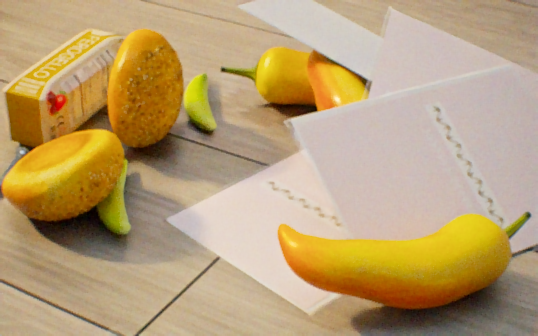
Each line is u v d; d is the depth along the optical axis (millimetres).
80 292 529
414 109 594
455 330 507
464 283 505
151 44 626
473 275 506
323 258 494
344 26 720
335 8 859
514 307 523
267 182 621
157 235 574
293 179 624
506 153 596
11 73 747
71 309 517
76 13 845
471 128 598
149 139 637
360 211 548
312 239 501
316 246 497
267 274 543
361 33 724
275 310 520
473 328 508
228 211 594
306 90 685
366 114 582
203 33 811
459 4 873
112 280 538
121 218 567
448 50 665
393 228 547
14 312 513
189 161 643
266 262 552
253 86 732
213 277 542
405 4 870
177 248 564
